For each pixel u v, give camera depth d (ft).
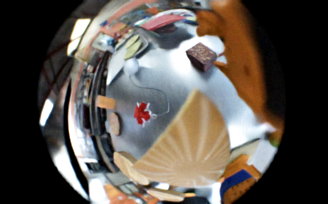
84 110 2.575
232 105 0.323
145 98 0.632
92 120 2.535
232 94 0.333
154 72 0.643
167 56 0.618
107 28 3.302
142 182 0.205
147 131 0.568
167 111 0.521
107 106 0.751
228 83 0.357
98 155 2.088
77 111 4.780
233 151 0.177
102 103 0.677
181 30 0.621
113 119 0.760
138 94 0.677
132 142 0.621
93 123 2.588
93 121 2.649
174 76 0.552
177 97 0.514
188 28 0.582
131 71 0.652
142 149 0.558
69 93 1.915
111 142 4.873
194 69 0.491
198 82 0.466
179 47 0.581
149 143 0.540
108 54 5.344
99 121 3.017
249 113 0.197
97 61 4.576
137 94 0.683
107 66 10.350
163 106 0.548
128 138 0.653
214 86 0.410
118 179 1.476
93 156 3.458
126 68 0.622
